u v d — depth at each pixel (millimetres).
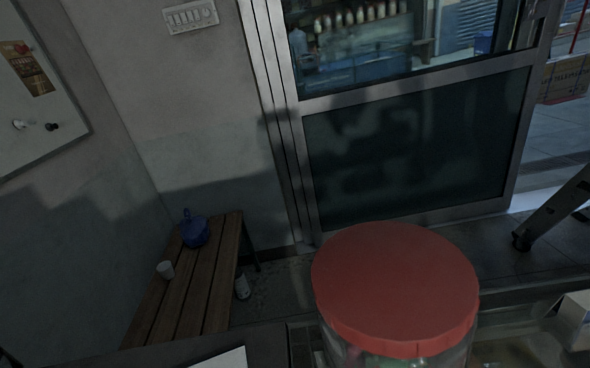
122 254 1118
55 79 955
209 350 346
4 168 731
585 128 2389
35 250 777
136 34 1147
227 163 1442
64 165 930
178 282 1146
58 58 1008
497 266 1412
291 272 1658
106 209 1081
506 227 1621
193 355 345
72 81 1049
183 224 1334
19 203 762
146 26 1136
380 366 220
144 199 1357
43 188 839
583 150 2125
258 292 1577
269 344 337
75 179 962
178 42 1169
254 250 1658
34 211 797
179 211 1565
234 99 1292
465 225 1698
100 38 1148
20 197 768
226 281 1098
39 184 829
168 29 1113
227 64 1219
